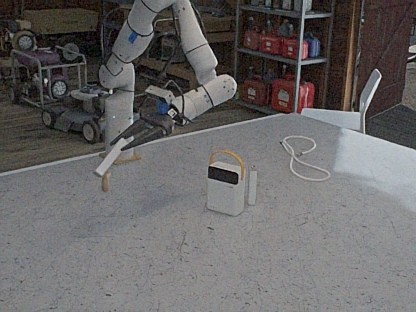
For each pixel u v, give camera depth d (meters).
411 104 6.533
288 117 2.651
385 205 1.796
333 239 1.581
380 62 5.740
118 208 1.717
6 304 1.260
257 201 1.793
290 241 1.562
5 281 1.342
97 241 1.529
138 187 1.864
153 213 1.694
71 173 1.955
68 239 1.535
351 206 1.781
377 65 5.702
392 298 1.327
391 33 5.852
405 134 5.485
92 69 7.674
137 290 1.325
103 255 1.464
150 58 6.903
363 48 5.406
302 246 1.539
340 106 5.636
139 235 1.567
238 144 2.283
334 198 1.833
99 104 5.020
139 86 6.894
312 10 5.527
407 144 5.214
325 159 2.157
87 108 5.194
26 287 1.322
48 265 1.412
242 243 1.544
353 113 4.405
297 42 5.313
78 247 1.497
